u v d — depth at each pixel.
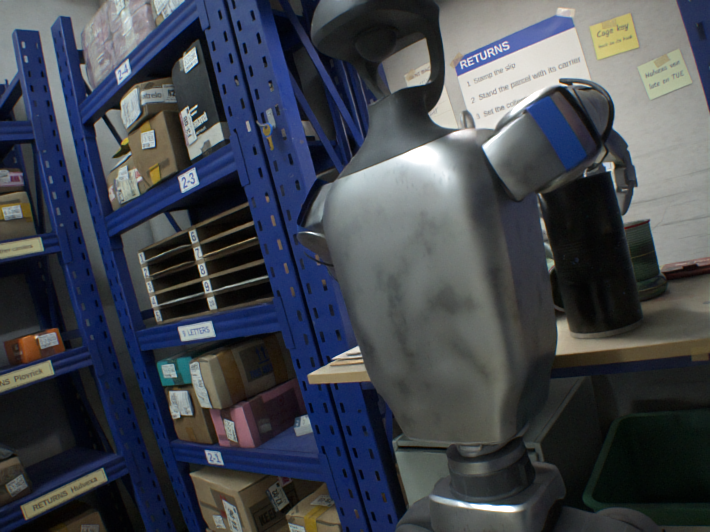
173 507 2.038
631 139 1.034
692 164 0.970
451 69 1.247
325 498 1.319
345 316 1.010
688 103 0.951
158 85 1.247
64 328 1.780
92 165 1.500
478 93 1.218
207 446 1.410
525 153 0.426
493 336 0.447
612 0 0.992
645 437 1.027
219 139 1.126
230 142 1.086
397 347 0.517
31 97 1.470
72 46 1.495
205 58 1.113
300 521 1.268
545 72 1.111
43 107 1.496
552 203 0.642
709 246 0.980
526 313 0.454
